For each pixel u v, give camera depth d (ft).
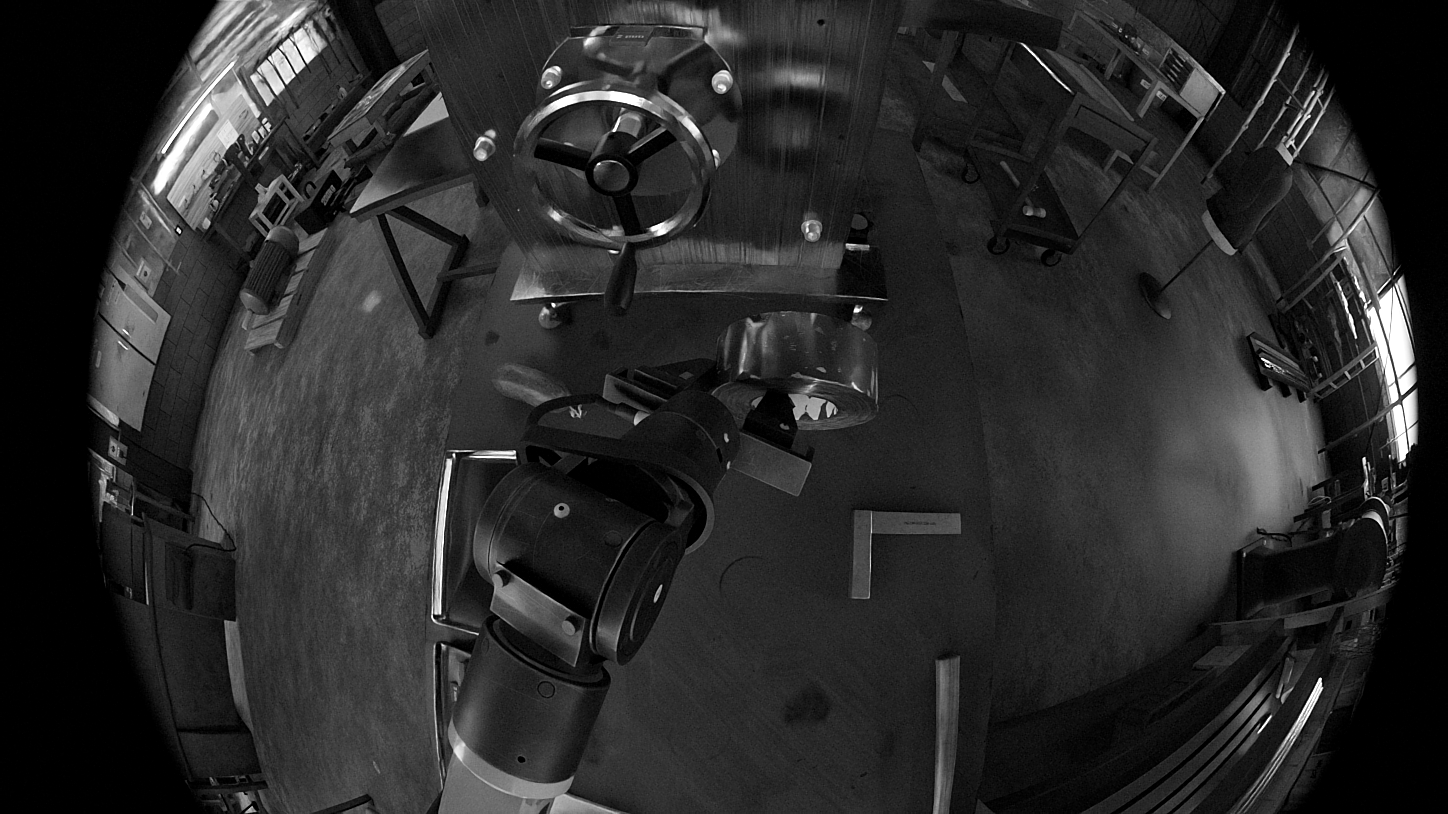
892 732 1.345
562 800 1.191
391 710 2.787
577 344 1.916
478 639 0.396
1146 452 3.776
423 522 3.570
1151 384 4.098
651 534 0.465
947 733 1.259
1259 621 1.751
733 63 0.871
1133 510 3.544
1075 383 4.083
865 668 1.445
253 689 2.213
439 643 1.368
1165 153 6.967
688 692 1.420
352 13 5.282
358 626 3.088
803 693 1.418
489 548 0.426
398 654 3.046
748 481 1.700
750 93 0.963
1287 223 4.427
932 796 1.221
